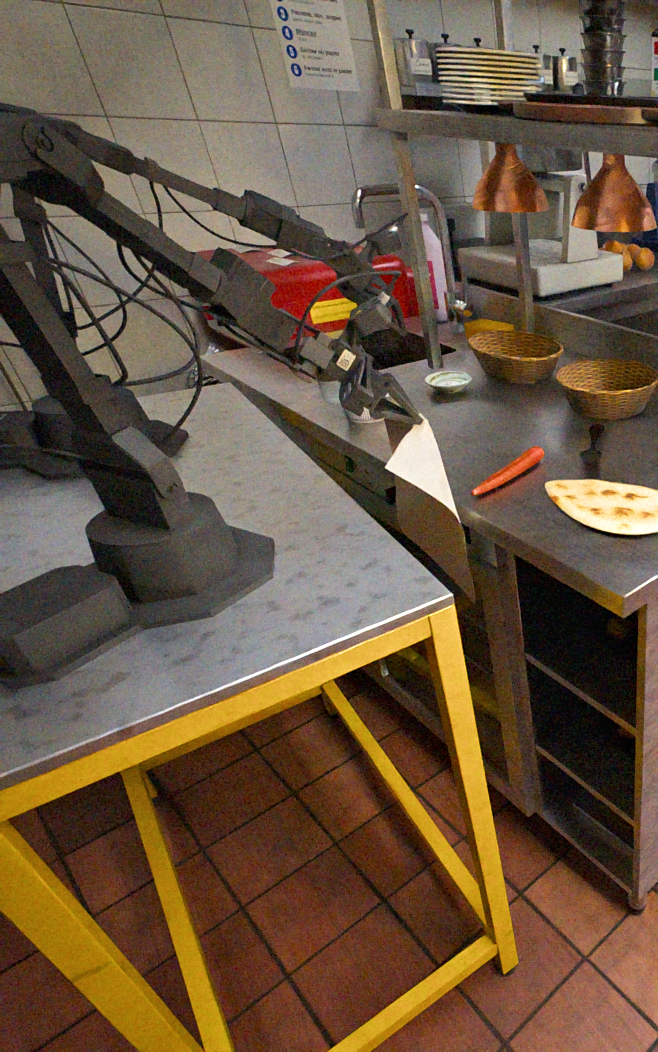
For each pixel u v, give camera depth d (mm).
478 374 1530
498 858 1122
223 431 1169
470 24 2244
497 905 1185
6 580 800
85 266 1769
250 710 703
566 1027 1262
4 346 1717
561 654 1216
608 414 1319
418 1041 1236
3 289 603
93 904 1428
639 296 2359
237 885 1467
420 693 1744
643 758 1096
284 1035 1239
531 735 1344
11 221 1646
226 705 683
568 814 1481
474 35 2267
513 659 1231
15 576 807
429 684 1772
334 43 1984
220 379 1522
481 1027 1258
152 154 1783
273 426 1195
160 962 1337
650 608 925
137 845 1539
